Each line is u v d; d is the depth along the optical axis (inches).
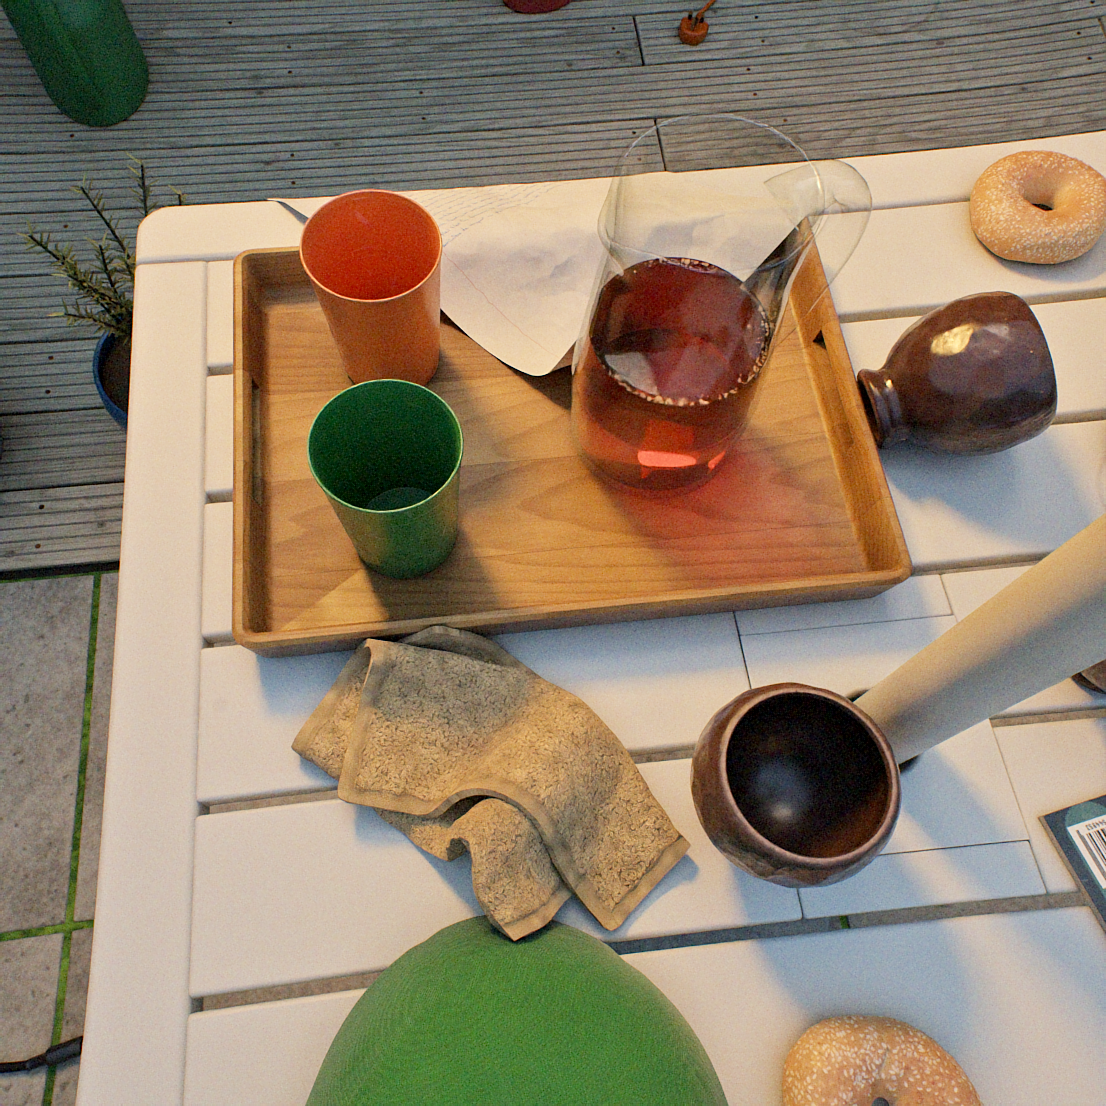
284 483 21.81
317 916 18.34
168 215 25.18
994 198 24.84
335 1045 16.57
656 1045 14.83
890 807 16.07
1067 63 68.46
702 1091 14.70
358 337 20.44
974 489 22.46
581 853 18.16
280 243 24.92
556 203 24.54
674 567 21.18
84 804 46.55
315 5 69.54
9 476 53.63
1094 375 23.82
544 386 23.06
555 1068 14.26
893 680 17.52
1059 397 23.54
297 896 18.47
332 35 68.41
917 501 22.30
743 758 18.85
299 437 22.31
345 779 18.62
